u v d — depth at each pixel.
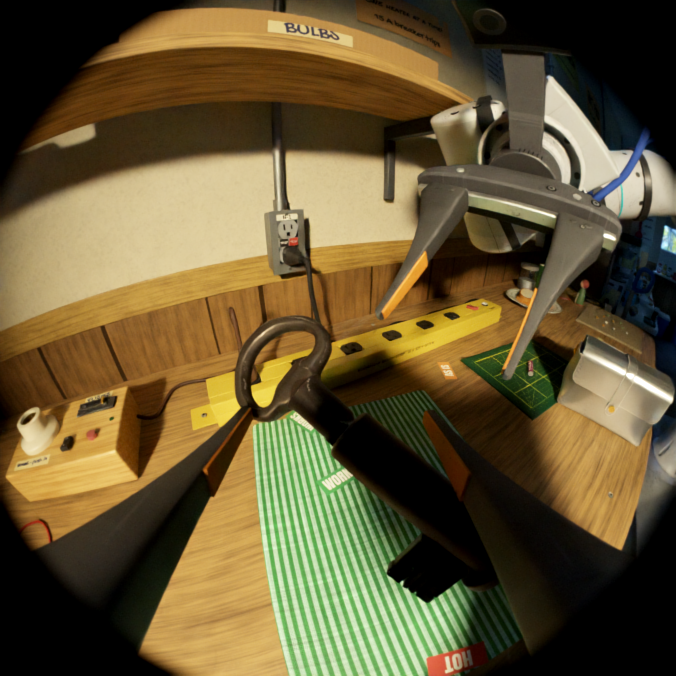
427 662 0.097
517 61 0.082
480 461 0.068
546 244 0.938
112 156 0.253
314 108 0.371
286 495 0.248
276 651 0.112
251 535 0.207
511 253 0.882
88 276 0.310
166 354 0.437
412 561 0.074
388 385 0.411
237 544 0.197
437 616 0.133
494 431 0.313
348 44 0.184
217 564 0.176
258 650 0.110
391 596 0.155
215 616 0.131
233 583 0.162
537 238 0.946
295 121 0.370
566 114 0.105
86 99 0.122
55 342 0.306
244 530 0.211
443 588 0.066
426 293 0.718
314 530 0.214
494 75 0.483
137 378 0.418
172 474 0.057
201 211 0.371
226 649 0.106
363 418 0.096
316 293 0.548
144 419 0.314
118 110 0.180
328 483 0.262
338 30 0.170
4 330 0.231
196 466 0.063
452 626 0.122
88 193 0.257
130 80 0.131
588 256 0.098
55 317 0.292
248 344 0.124
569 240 0.103
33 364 0.287
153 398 0.374
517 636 0.097
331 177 0.452
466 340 0.529
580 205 0.105
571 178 0.145
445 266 0.712
